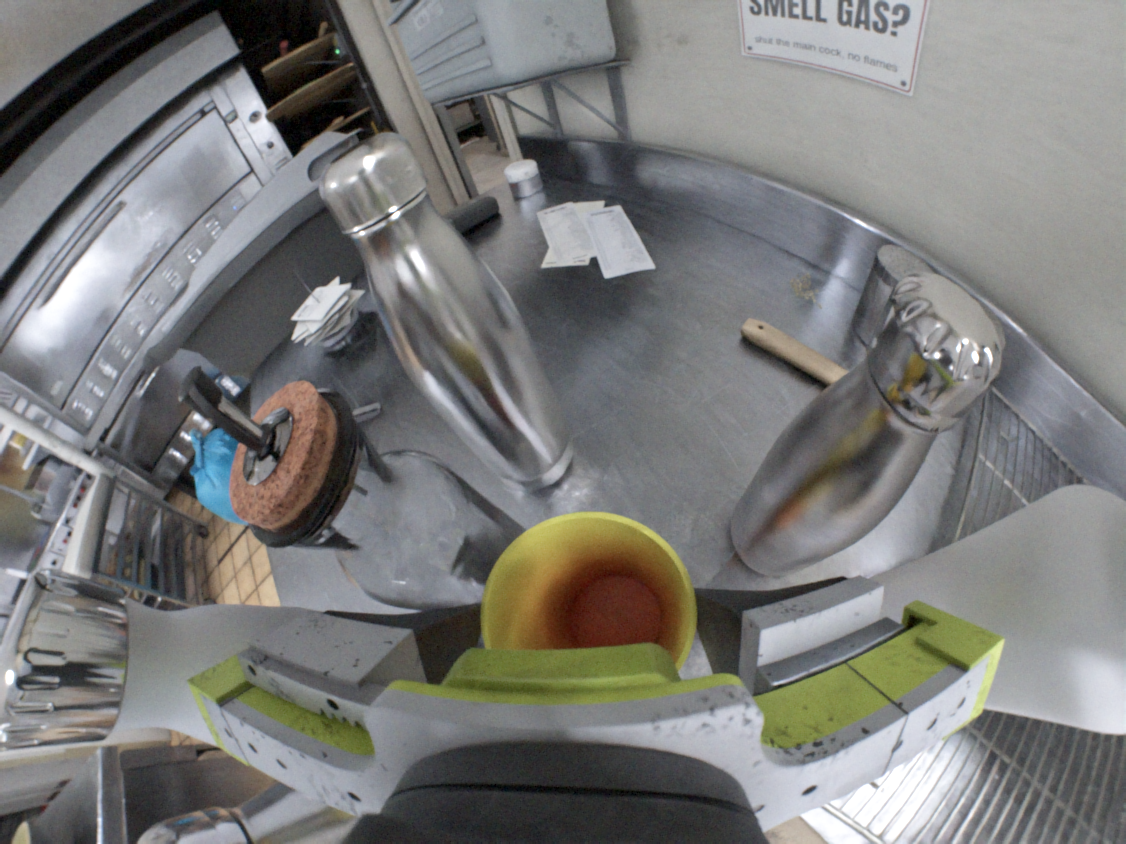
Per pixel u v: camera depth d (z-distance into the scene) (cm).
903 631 5.1
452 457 32.0
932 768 8.1
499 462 23.5
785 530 14.3
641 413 30.6
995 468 16.7
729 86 29.4
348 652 5.9
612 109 45.4
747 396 29.3
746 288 36.2
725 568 22.5
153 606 77.6
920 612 5.2
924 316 5.8
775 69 23.2
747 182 35.9
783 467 13.7
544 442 23.6
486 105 292.4
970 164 13.6
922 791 7.3
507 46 24.8
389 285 12.9
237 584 122.7
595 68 35.6
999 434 17.9
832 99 21.3
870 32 12.0
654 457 28.2
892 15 9.3
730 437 27.7
